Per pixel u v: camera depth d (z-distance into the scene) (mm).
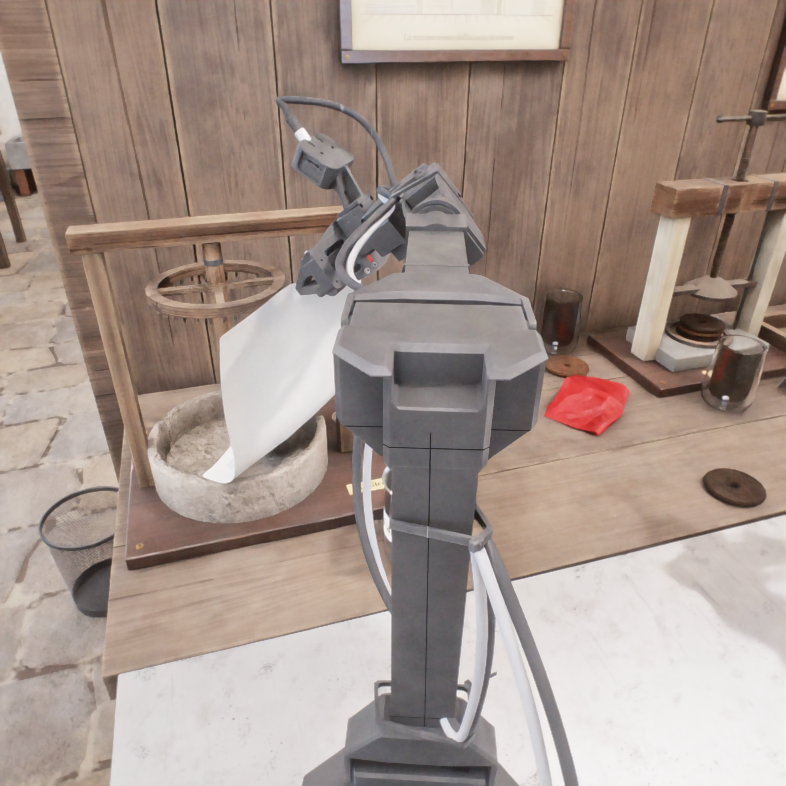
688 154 1248
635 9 1076
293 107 994
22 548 1924
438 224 463
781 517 848
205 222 733
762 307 1241
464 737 375
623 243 1307
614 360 1250
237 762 567
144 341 1110
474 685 346
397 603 340
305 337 777
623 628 693
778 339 1268
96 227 715
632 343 1283
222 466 819
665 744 581
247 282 794
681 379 1161
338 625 696
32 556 1898
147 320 1093
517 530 846
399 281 366
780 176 1129
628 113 1167
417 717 393
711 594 734
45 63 871
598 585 746
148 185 988
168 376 1156
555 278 1300
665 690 629
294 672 646
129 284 1054
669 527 851
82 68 888
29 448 2370
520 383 289
